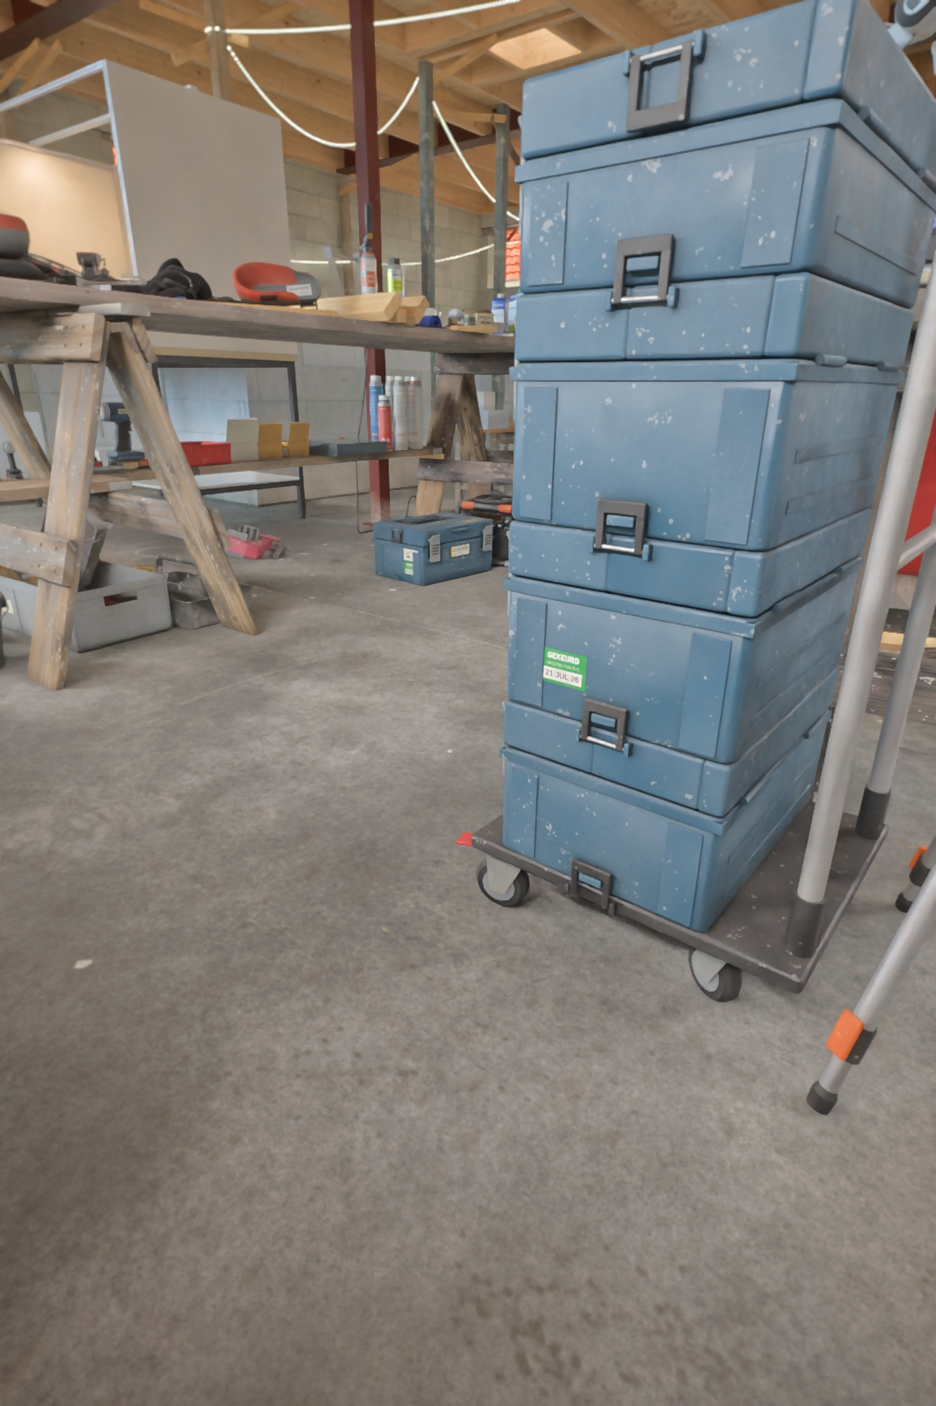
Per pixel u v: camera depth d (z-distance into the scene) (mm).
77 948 1014
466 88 6111
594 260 699
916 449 621
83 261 3523
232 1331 610
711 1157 749
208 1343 603
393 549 2937
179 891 1129
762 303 624
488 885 1092
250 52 5445
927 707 1279
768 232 606
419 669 2032
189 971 976
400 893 1129
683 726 779
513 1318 619
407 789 1422
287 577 2998
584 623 819
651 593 760
